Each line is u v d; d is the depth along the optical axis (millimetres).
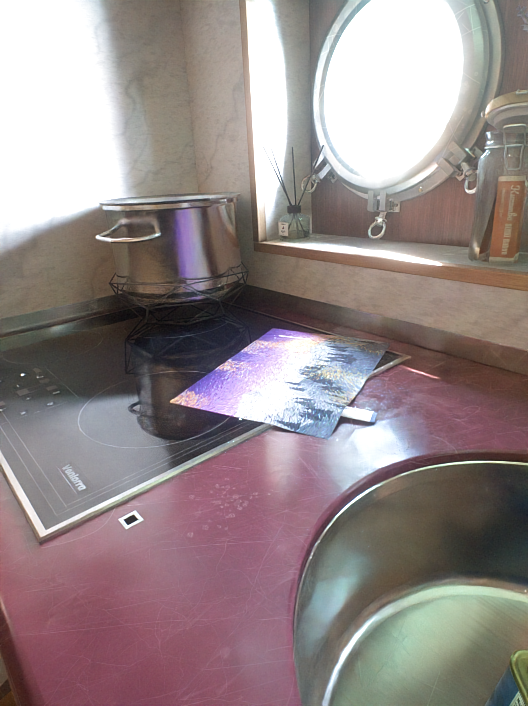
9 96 771
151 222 751
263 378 618
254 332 798
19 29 756
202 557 342
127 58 876
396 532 466
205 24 873
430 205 794
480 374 607
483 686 415
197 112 968
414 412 524
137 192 956
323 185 961
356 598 463
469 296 628
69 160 856
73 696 254
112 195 924
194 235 771
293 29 856
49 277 886
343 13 778
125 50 870
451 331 663
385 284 728
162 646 279
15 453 479
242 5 787
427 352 686
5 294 844
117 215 772
